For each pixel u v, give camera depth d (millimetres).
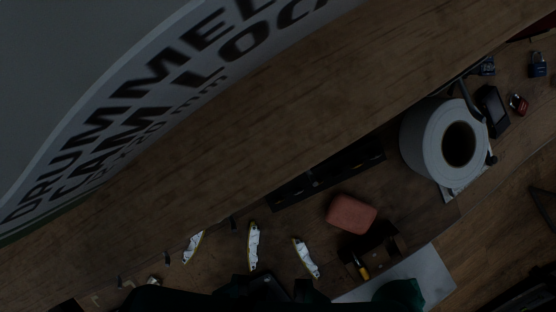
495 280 1520
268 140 94
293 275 580
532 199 1411
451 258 1487
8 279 112
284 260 574
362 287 770
